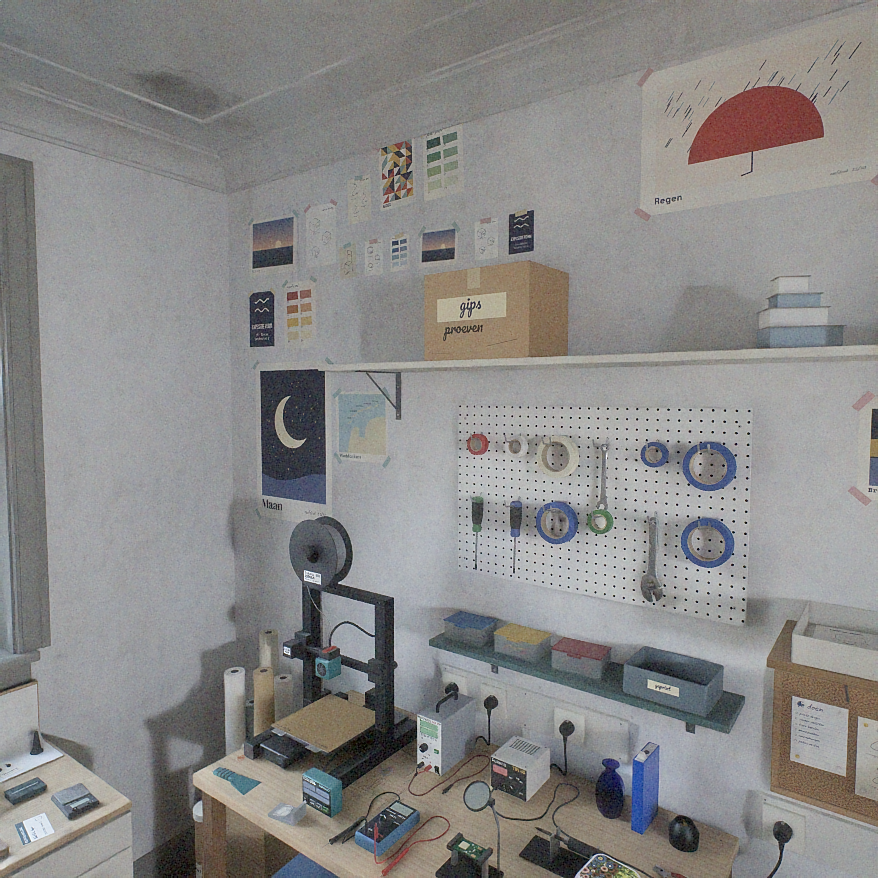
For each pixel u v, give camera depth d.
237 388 2.562
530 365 1.537
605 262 1.633
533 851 1.428
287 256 2.344
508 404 1.822
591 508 1.663
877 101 1.280
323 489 2.289
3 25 1.549
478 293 1.594
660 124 1.533
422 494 2.024
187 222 2.405
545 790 1.657
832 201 1.335
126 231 2.220
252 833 2.100
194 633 2.492
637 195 1.576
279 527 2.448
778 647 1.264
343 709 1.902
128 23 1.541
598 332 1.653
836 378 1.346
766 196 1.405
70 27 1.558
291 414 2.373
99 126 2.075
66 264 2.066
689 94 1.491
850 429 1.336
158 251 2.317
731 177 1.446
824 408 1.362
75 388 2.102
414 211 1.989
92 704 2.184
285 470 2.409
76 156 2.079
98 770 2.209
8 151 1.923
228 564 2.607
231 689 2.168
